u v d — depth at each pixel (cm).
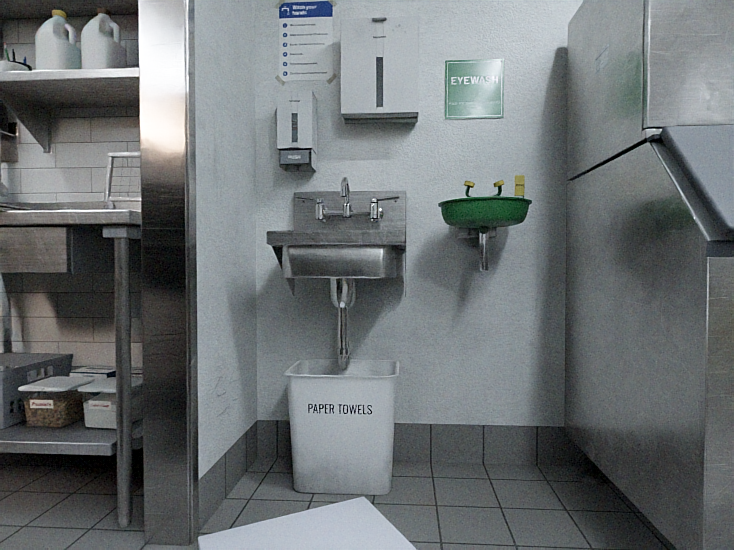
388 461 154.3
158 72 124.3
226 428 153.4
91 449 133.8
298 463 155.6
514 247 177.0
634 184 118.8
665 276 104.6
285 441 184.7
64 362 171.7
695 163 98.5
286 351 183.9
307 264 145.9
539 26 174.6
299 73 181.0
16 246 133.9
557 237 175.8
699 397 92.5
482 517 141.0
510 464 178.8
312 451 154.9
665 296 104.6
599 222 140.2
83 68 165.5
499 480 165.5
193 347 127.7
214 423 143.8
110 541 128.8
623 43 124.9
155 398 126.3
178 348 125.5
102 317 188.7
